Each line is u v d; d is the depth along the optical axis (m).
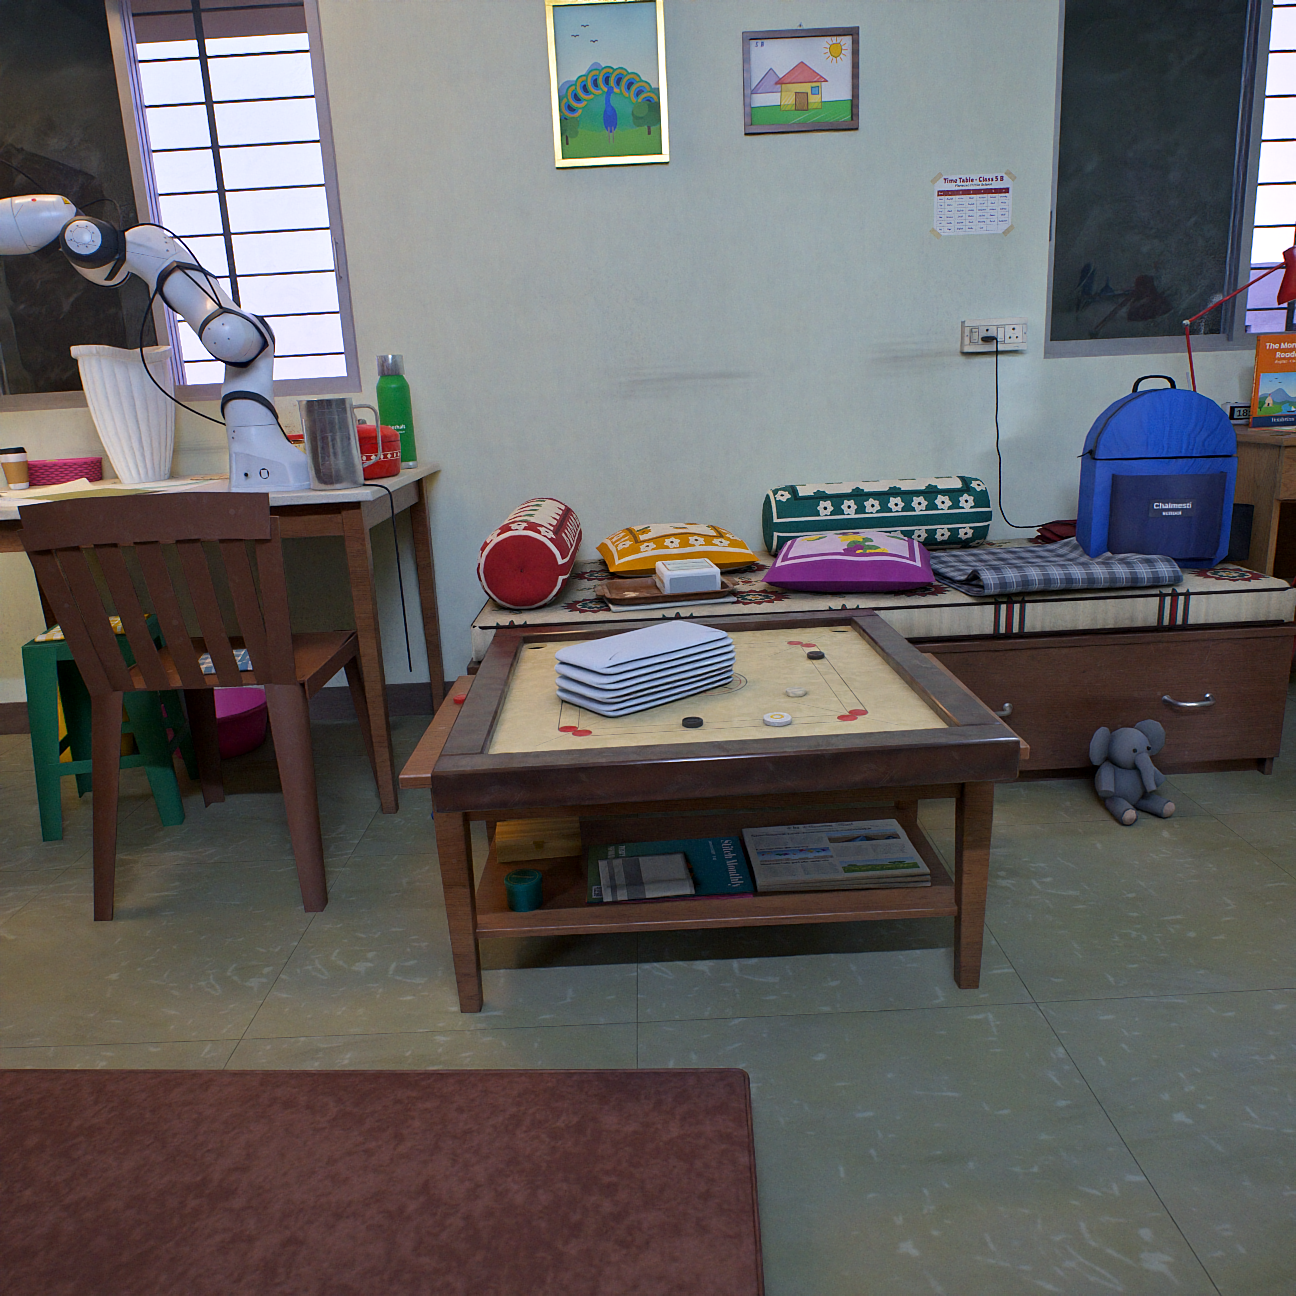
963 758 1.291
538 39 2.561
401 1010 1.583
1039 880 1.881
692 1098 1.196
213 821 2.329
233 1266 0.987
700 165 2.641
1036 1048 1.420
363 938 1.798
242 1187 1.087
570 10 2.535
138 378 2.542
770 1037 1.476
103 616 1.813
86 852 2.197
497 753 1.326
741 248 2.695
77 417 2.796
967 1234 1.120
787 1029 1.492
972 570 2.152
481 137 2.620
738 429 2.819
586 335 2.751
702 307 2.734
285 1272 0.977
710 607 2.186
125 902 1.968
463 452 2.830
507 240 2.686
